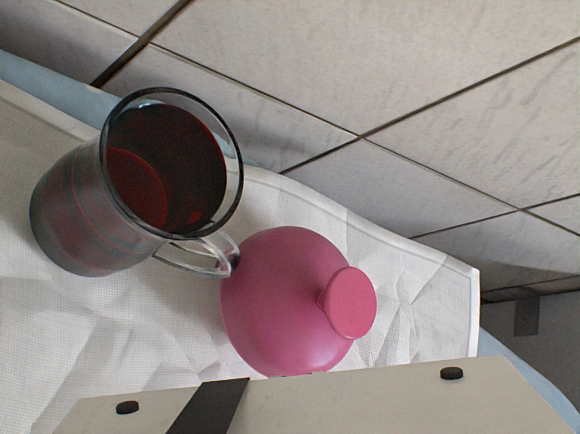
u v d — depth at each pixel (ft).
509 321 2.728
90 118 1.371
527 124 1.577
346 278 1.321
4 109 1.281
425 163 1.817
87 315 1.295
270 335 1.318
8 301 1.229
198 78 1.591
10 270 1.240
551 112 1.520
